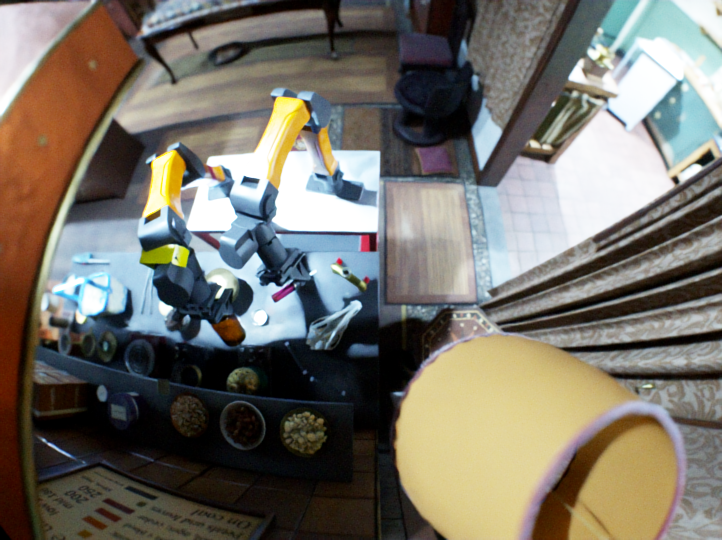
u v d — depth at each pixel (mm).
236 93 2405
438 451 196
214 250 1876
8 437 72
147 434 412
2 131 78
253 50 2659
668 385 464
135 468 309
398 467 262
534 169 2050
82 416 412
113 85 160
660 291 450
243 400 441
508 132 1435
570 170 2056
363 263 883
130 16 2910
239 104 2345
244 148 2156
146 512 205
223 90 2438
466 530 138
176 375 713
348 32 2708
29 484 71
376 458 528
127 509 196
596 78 1235
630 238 542
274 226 901
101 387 425
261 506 295
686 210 371
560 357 210
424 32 2065
